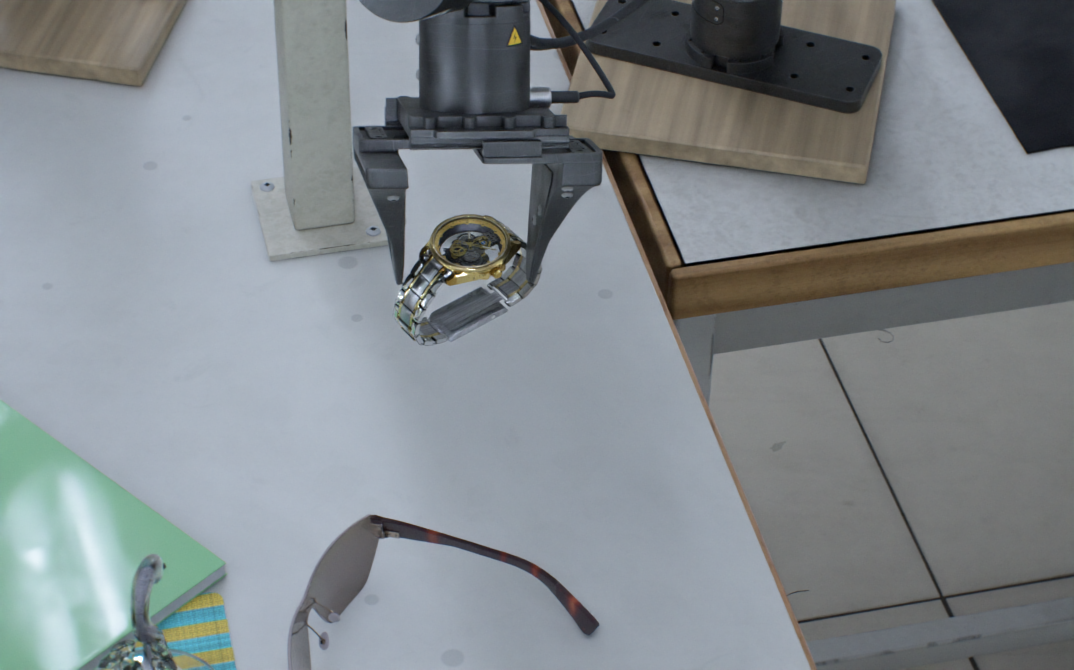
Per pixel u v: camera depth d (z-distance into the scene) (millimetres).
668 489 1527
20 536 1474
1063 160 1771
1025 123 1794
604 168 1755
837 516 2563
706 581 1473
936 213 1725
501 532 1498
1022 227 1718
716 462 1545
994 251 1724
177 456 1540
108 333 1621
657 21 1839
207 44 1853
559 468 1539
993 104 1817
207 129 1778
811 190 1741
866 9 1872
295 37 1590
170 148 1762
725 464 1544
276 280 1661
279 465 1536
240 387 1586
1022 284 2393
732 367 2723
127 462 1536
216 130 1778
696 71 1802
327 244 1681
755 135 1758
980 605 2478
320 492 1520
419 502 1515
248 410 1571
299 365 1602
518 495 1521
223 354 1608
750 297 1699
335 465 1537
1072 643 2444
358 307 1643
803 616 2463
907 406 2683
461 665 1423
